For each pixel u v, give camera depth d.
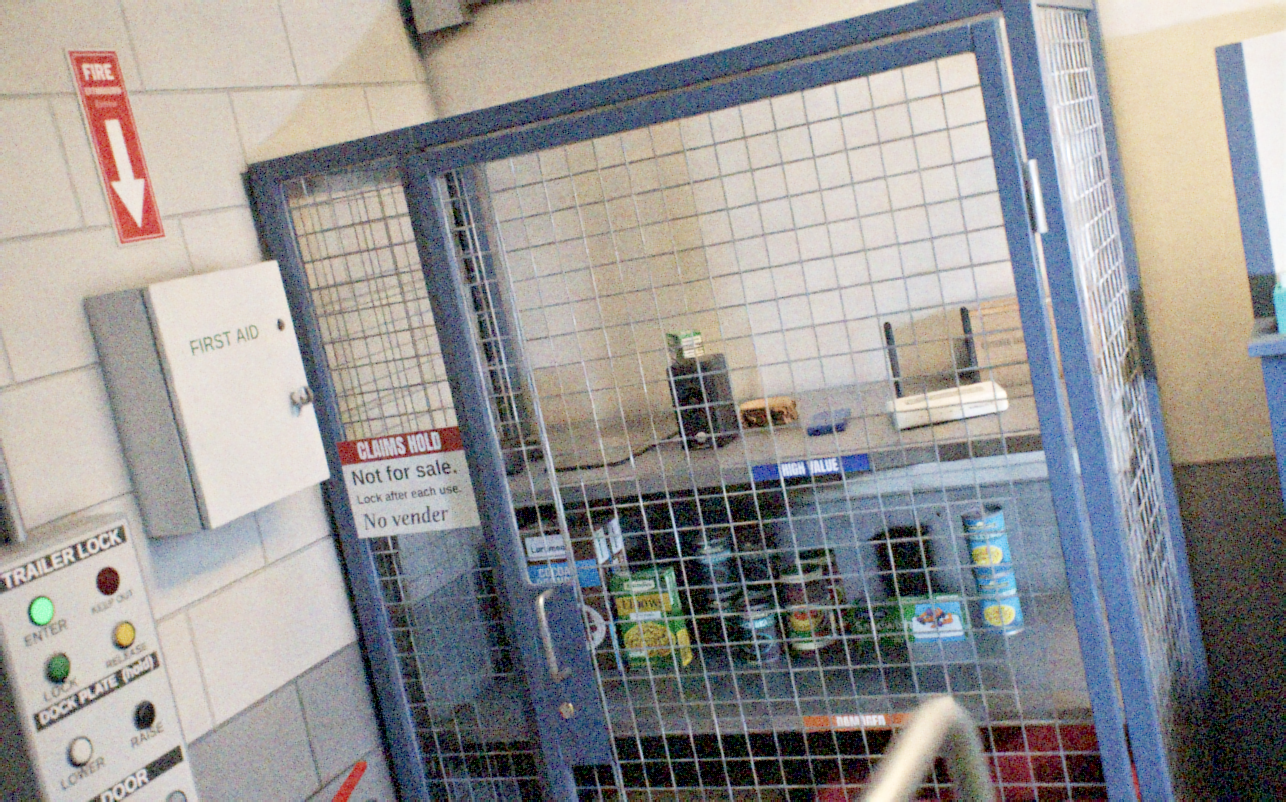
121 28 2.427
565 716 2.557
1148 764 2.206
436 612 2.988
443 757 2.948
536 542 2.972
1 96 2.196
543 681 2.560
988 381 2.691
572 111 2.358
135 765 2.133
